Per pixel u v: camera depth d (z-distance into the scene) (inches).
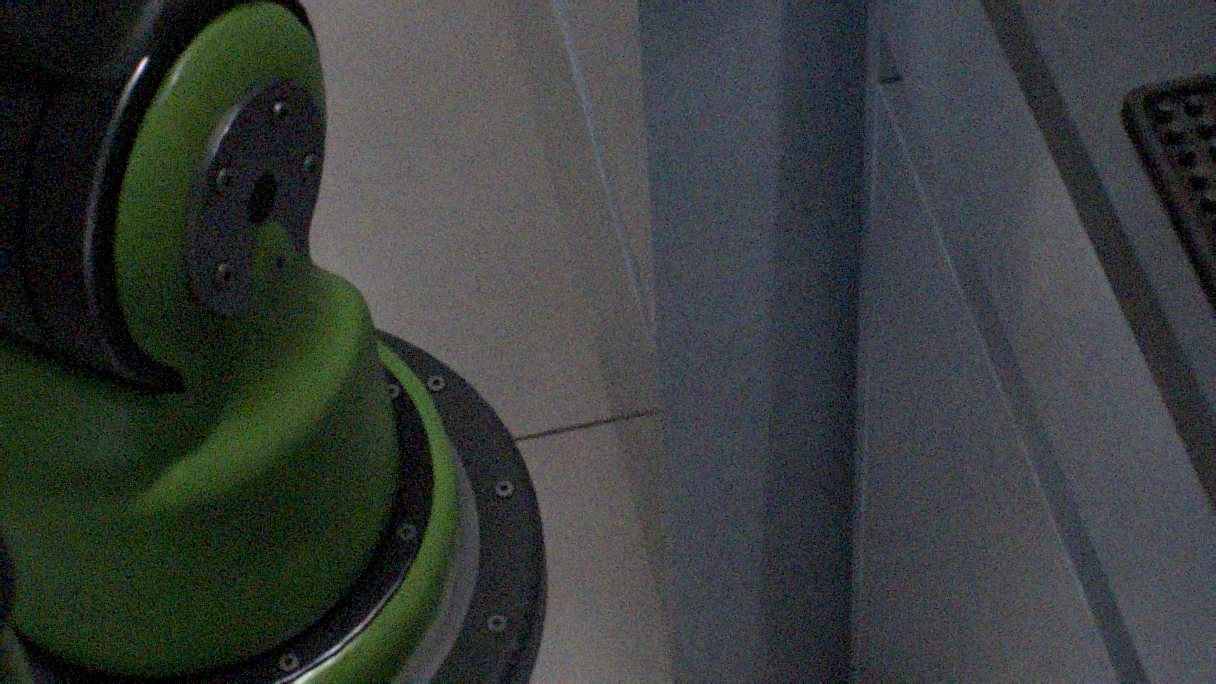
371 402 21.31
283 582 21.01
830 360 53.90
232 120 18.19
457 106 82.68
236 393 19.72
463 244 78.34
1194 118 30.01
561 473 71.84
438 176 80.49
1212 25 31.35
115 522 19.81
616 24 49.35
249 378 19.75
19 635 21.89
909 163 44.03
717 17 46.20
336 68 84.36
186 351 18.97
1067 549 38.09
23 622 21.48
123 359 18.58
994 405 40.87
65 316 18.24
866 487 53.74
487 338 75.58
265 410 19.97
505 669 22.55
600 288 63.32
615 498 71.10
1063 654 39.24
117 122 17.59
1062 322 35.89
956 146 40.33
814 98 48.20
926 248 43.83
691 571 58.32
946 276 42.67
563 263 77.50
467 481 23.96
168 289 18.31
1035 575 40.14
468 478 23.98
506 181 80.13
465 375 74.62
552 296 76.58
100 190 17.63
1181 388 27.96
